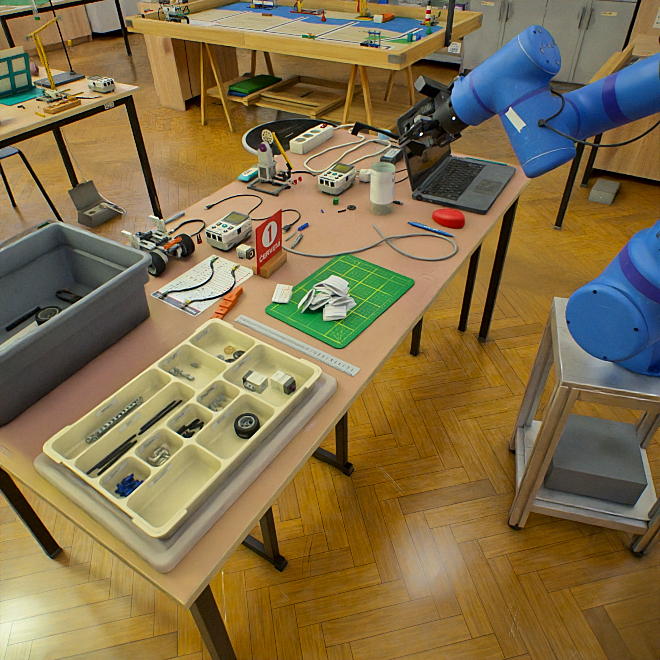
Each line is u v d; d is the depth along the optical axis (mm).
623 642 1312
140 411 911
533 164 1015
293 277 1286
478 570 1455
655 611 1365
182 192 3270
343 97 3737
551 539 1518
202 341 1074
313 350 1084
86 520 806
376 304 1192
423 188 1604
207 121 4228
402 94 4641
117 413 946
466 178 1654
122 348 1103
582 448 1451
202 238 1436
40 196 3271
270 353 1026
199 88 4478
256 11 4004
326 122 4100
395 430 1829
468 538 1526
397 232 1437
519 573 1446
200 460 862
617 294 937
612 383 1140
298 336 1120
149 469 816
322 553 1502
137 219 3019
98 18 6267
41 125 2194
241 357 1000
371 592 1417
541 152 999
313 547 1516
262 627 1356
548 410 1247
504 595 1403
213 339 1095
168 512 797
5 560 1507
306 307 1158
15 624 1375
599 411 1873
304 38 3058
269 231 1249
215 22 3726
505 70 991
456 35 3228
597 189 3042
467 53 4837
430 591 1415
